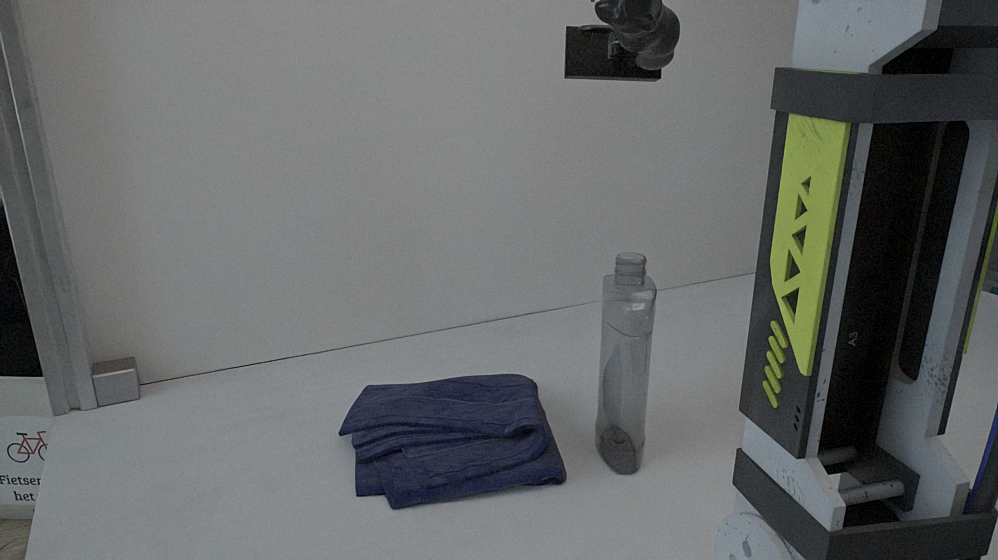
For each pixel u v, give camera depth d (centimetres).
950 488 25.9
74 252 72.3
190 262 77.5
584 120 93.9
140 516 57.6
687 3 95.5
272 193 79.2
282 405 74.8
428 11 80.7
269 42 74.5
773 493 27.2
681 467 64.3
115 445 67.5
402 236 87.5
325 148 80.2
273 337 84.1
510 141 90.1
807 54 23.6
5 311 110.3
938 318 25.8
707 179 106.2
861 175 22.3
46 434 106.3
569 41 63.4
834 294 23.5
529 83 88.8
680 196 104.9
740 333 93.0
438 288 91.8
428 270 90.4
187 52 71.4
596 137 95.5
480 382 71.6
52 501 59.4
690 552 53.8
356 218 84.3
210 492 60.7
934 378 26.2
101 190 71.7
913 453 27.4
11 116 64.1
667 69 97.2
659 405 75.0
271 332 83.8
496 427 64.8
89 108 69.2
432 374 81.6
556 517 57.7
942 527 25.2
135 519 57.3
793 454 25.6
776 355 25.9
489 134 88.5
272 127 77.1
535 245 96.3
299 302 84.3
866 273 27.6
